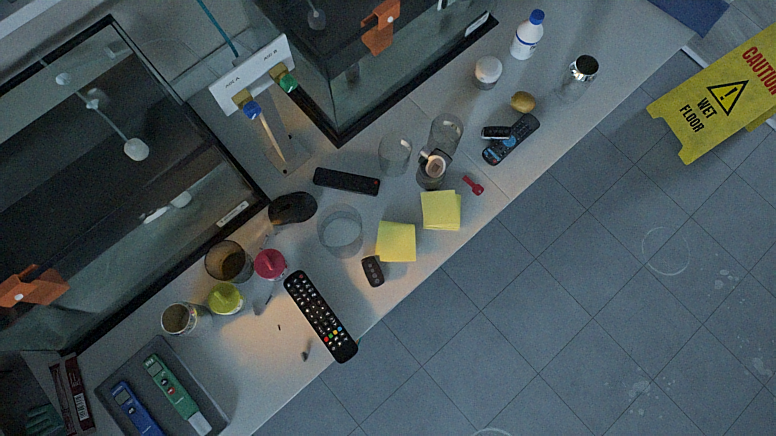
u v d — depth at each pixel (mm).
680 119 1828
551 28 1148
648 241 1789
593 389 1640
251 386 913
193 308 854
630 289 1738
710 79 1680
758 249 1787
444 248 994
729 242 1793
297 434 1586
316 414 1605
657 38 1146
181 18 909
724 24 2069
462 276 1742
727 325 1707
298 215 975
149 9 843
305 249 989
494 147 1038
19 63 748
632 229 1801
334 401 1617
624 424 1610
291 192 1022
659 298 1730
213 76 1080
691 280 1751
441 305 1712
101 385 898
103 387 904
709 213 1824
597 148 1892
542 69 1116
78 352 919
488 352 1669
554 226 1800
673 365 1666
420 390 1631
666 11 1166
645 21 1159
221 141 1053
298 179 1031
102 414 894
